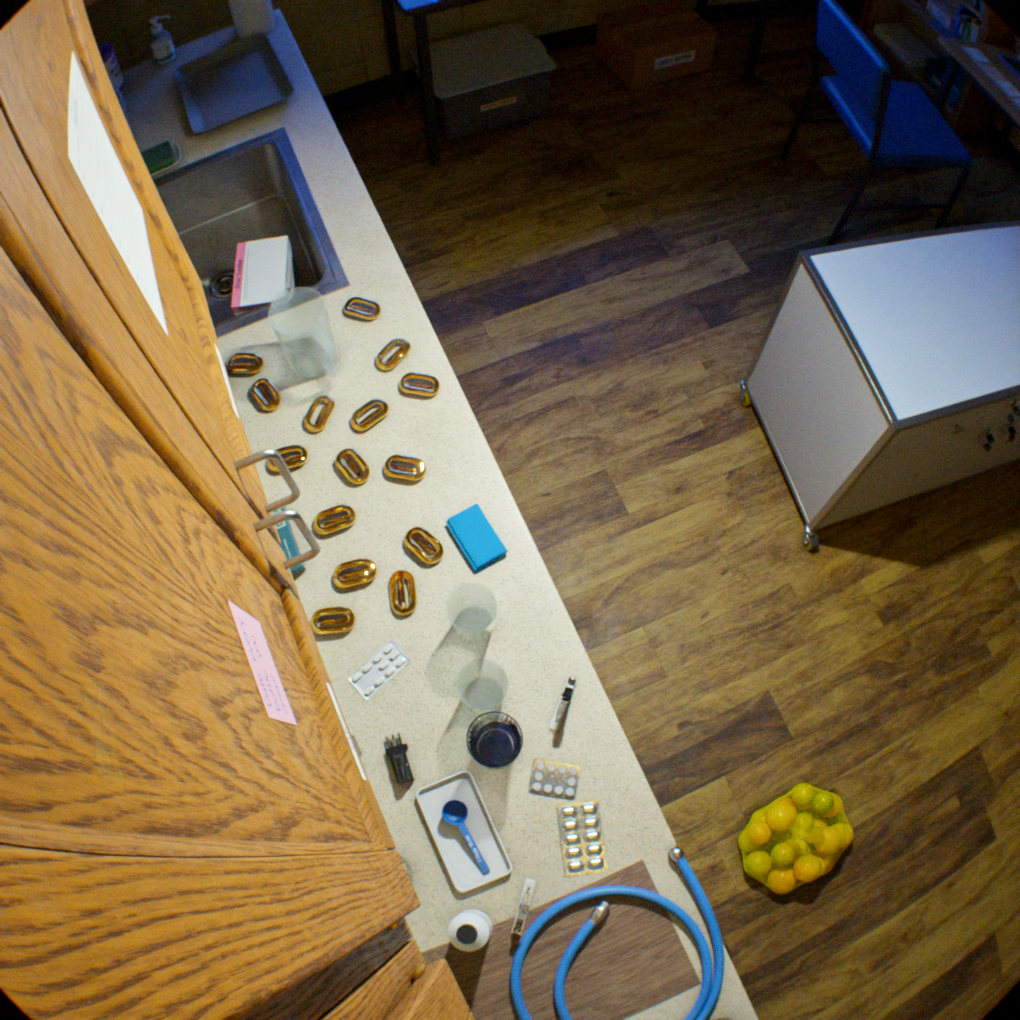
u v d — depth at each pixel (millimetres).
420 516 1383
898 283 1840
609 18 2928
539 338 2588
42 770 181
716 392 2511
